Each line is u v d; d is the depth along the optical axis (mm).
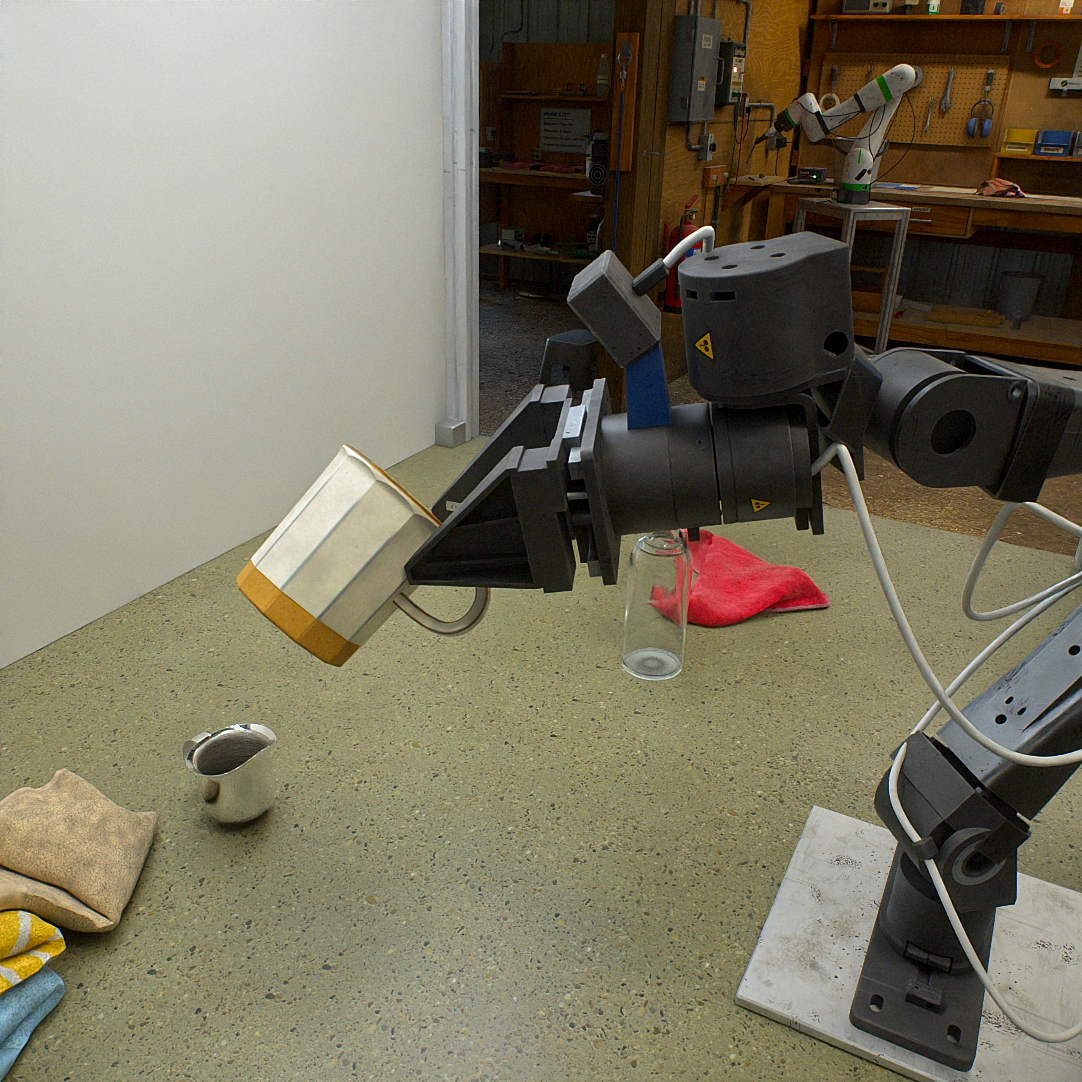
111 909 665
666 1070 593
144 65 964
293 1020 618
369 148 1296
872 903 707
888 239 5966
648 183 4121
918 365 476
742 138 5046
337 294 1305
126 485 1062
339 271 1298
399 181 1369
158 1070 584
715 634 1071
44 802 756
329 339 1311
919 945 642
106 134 944
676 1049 606
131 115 963
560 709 935
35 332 924
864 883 725
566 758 868
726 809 811
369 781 832
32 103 870
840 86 5589
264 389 1221
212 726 897
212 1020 617
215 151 1067
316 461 1345
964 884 593
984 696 615
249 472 1231
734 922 701
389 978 650
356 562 487
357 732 894
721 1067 596
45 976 611
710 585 1141
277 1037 607
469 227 1483
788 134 5758
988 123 5237
